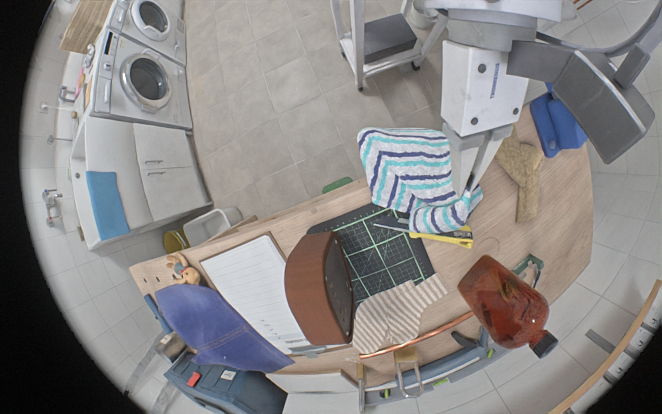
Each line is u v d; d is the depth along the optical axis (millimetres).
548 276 288
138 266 270
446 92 137
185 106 1105
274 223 288
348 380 257
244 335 254
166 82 892
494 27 79
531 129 298
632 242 186
